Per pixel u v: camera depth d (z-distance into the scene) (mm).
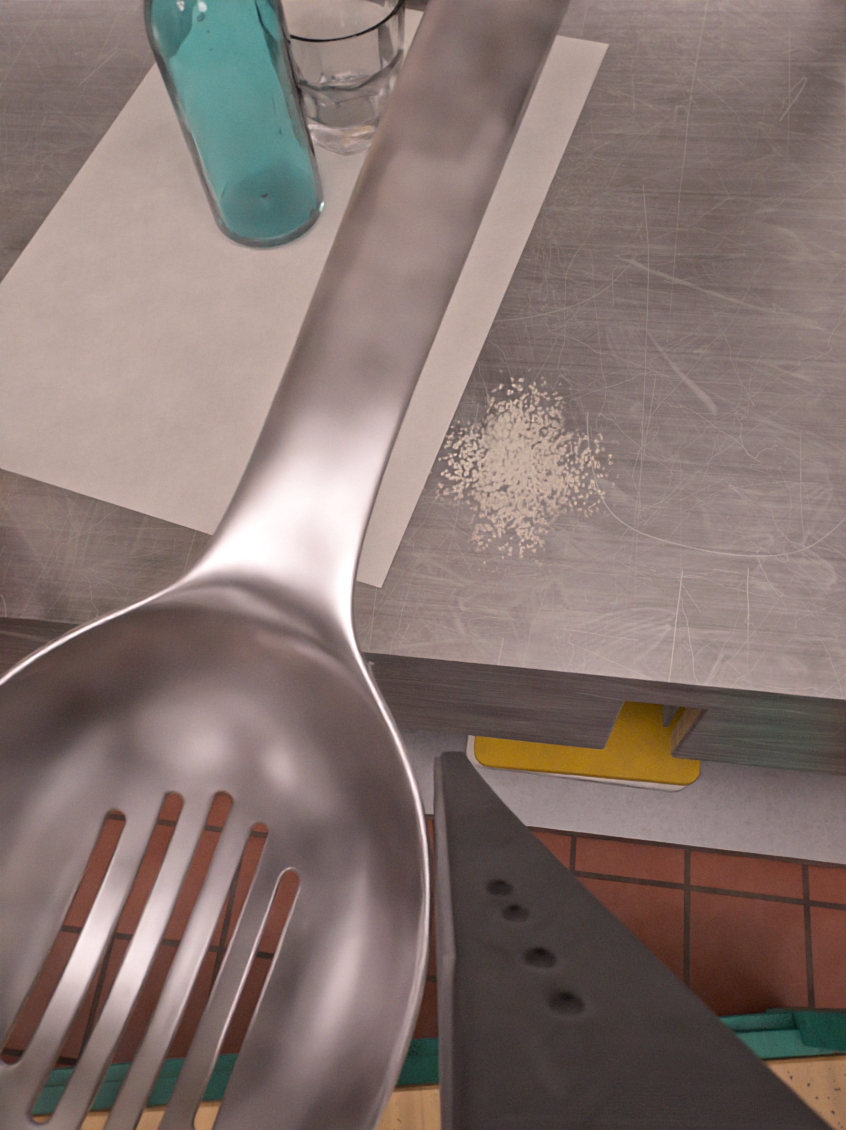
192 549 481
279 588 138
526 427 498
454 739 1076
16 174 611
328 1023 139
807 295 524
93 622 136
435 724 610
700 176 568
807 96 591
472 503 481
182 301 553
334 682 141
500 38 161
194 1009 1210
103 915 150
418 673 469
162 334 543
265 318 543
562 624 449
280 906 1257
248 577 138
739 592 449
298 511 138
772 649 436
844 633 437
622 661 438
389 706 584
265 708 151
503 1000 77
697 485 476
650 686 442
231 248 568
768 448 483
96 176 603
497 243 555
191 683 150
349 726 144
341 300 145
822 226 544
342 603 137
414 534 475
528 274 544
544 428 498
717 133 583
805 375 501
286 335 536
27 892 146
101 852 1305
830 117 582
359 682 136
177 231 577
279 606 138
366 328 143
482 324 530
